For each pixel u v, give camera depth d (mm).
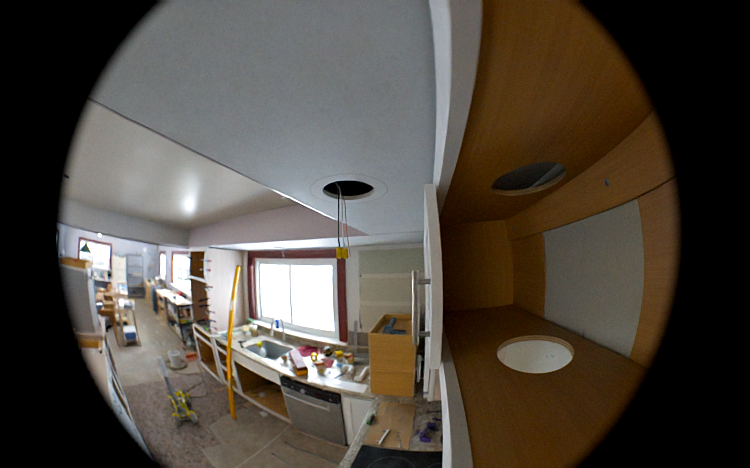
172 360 1391
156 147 395
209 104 132
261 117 183
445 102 121
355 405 1048
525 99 93
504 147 167
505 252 537
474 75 83
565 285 245
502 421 90
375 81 152
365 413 1014
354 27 89
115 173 330
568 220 227
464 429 98
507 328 326
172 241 1773
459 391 164
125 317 1409
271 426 1137
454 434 95
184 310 2775
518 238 465
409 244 1791
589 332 138
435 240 284
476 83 94
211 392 1306
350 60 124
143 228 1270
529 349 344
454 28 52
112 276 1908
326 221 1313
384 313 1639
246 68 107
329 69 133
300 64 121
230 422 947
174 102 100
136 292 3217
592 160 128
